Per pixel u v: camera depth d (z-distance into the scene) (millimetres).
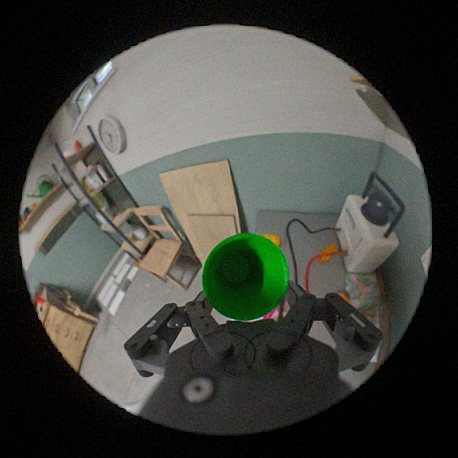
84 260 1526
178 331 89
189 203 930
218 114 486
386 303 254
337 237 557
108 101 452
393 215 308
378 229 296
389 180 311
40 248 823
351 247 409
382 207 272
